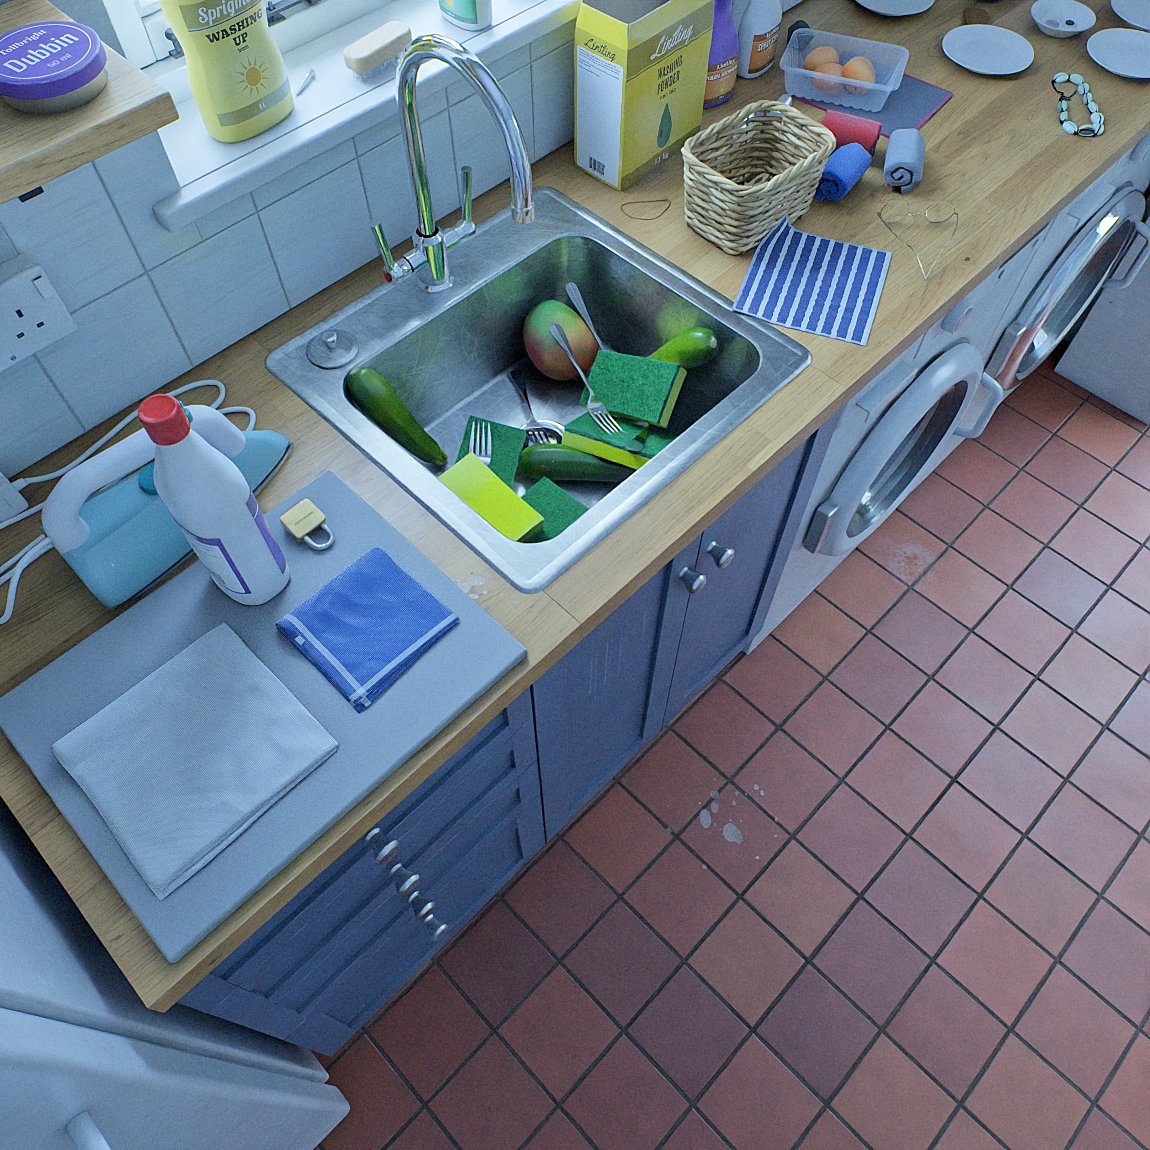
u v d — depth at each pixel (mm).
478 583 1011
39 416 1062
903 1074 1552
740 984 1625
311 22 1162
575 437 1264
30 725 909
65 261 973
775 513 1389
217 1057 1058
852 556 2100
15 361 966
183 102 1105
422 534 1045
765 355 1190
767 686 1929
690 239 1313
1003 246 1305
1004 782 1819
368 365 1195
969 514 2162
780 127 1304
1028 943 1661
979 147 1427
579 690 1221
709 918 1684
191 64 992
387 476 1089
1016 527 2145
